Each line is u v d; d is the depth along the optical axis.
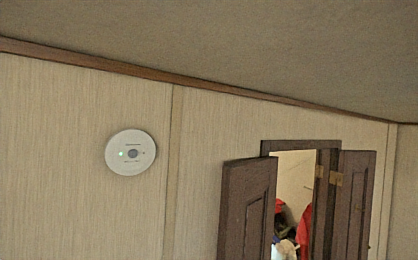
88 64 0.408
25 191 0.375
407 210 1.967
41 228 0.392
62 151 0.405
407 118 1.497
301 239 1.541
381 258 1.982
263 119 0.775
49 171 0.394
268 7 0.205
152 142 0.480
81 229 0.432
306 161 2.422
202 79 0.580
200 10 0.219
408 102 0.752
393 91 0.574
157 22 0.253
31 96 0.372
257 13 0.218
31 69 0.370
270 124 0.803
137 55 0.394
